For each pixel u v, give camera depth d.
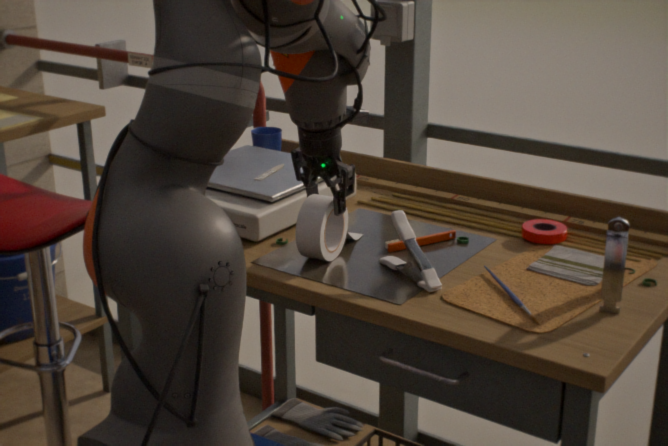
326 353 1.635
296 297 1.595
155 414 1.043
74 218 1.970
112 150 1.185
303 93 1.519
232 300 1.149
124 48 2.752
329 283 1.594
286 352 2.414
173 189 1.170
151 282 1.109
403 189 2.047
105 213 1.160
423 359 1.515
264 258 1.699
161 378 1.164
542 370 1.356
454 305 1.516
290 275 1.630
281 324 2.393
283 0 1.204
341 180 1.608
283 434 2.312
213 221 1.141
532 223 1.799
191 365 1.157
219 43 1.118
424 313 1.488
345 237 1.726
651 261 1.681
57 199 2.173
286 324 2.388
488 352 1.401
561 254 1.700
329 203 1.642
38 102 2.655
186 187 1.205
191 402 1.187
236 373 1.241
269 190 1.812
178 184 1.195
